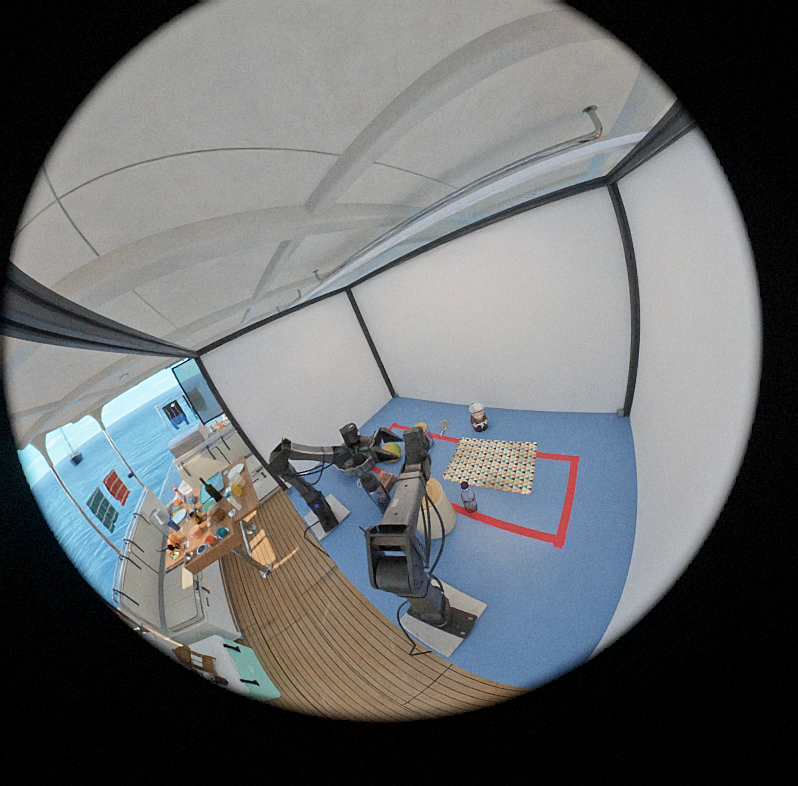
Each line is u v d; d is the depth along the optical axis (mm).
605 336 537
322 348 1275
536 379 808
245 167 266
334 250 1127
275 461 639
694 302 125
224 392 875
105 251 182
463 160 534
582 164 661
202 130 147
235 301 1124
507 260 703
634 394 472
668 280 206
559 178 902
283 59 105
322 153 331
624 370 509
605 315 516
